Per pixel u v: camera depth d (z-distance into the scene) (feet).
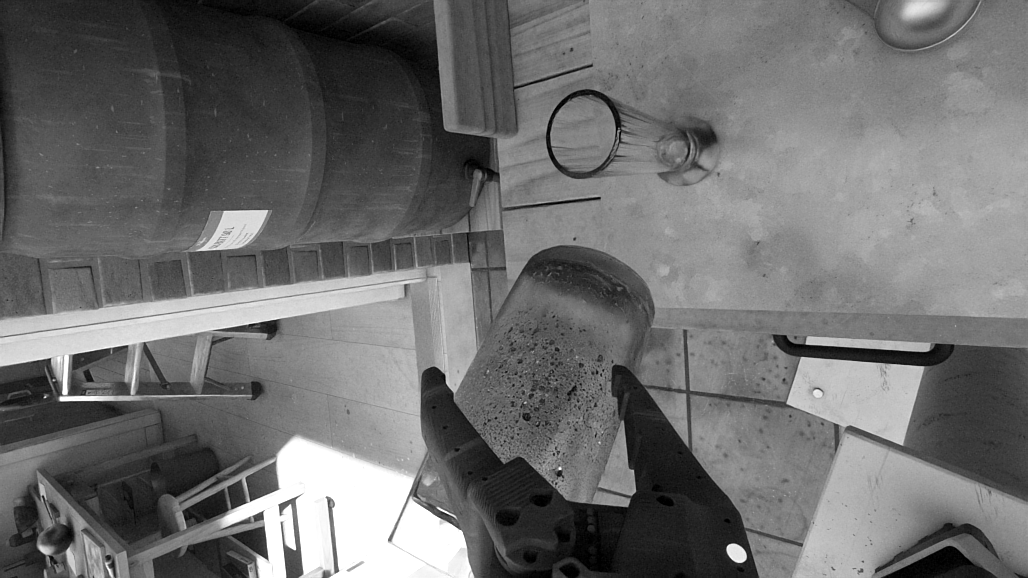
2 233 2.089
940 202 0.957
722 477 4.220
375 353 6.951
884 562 0.966
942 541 0.739
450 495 0.548
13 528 10.633
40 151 1.991
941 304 0.971
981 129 0.913
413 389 6.536
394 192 3.266
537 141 1.499
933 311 0.979
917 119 0.965
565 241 1.473
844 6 1.016
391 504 7.076
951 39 0.863
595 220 1.407
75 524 7.863
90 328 3.798
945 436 1.398
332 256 4.487
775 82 1.103
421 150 3.265
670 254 1.284
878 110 1.000
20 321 3.528
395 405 6.797
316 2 3.255
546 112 1.470
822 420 3.729
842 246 1.059
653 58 1.260
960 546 0.723
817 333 1.106
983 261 0.929
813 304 1.102
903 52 0.968
